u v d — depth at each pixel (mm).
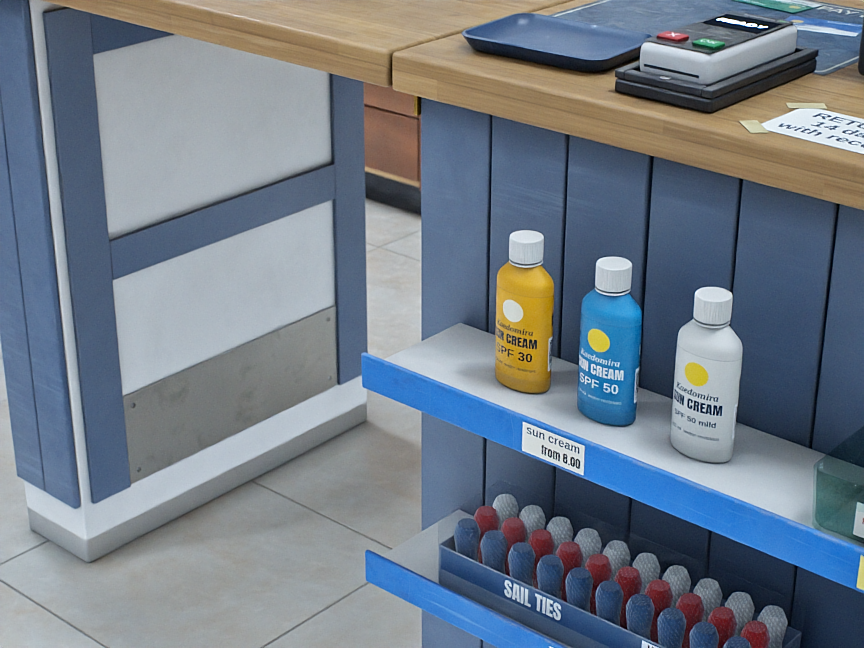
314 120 2512
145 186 2285
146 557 2425
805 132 1345
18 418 2386
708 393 1390
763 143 1329
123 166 2244
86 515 2377
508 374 1543
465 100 1534
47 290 2217
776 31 1475
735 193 1414
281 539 2473
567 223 1552
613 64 1515
